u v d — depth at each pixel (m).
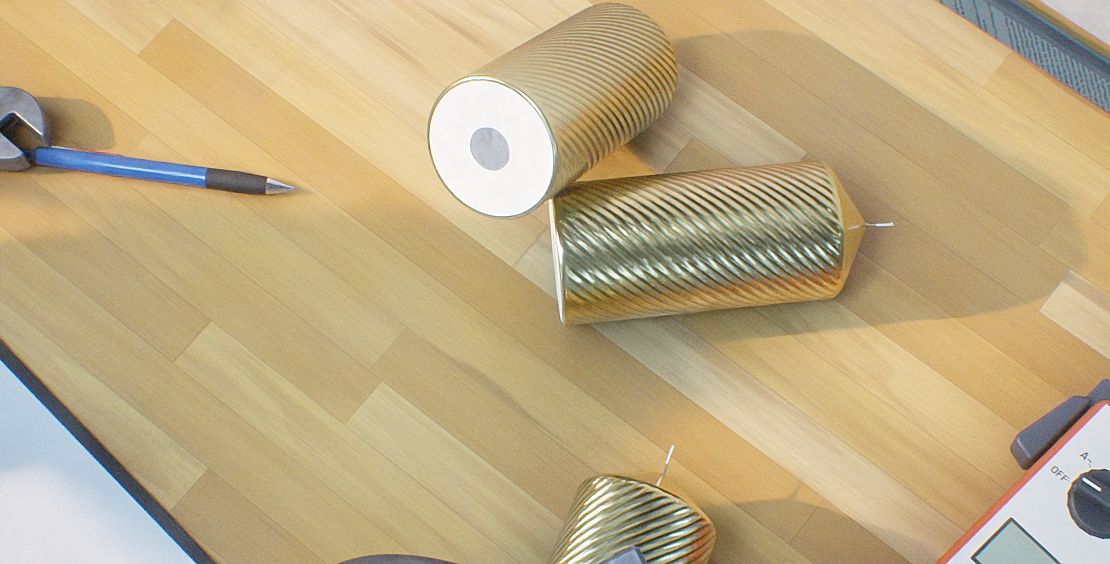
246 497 0.948
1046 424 0.925
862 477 0.946
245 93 1.029
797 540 0.936
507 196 0.902
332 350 0.975
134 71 1.035
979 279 0.983
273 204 1.005
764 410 0.960
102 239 1.000
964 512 0.939
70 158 1.006
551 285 0.986
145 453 0.958
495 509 0.944
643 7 1.043
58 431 0.959
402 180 1.009
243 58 1.037
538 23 1.041
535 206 0.897
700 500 0.944
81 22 1.046
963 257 0.987
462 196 0.914
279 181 1.002
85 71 1.035
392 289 0.987
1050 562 0.892
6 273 0.994
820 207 0.928
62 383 0.972
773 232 0.926
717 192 0.933
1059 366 0.965
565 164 0.891
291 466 0.954
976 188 1.001
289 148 1.017
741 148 1.012
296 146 1.017
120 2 1.050
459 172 0.909
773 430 0.956
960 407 0.958
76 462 0.953
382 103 1.025
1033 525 0.899
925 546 0.933
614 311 0.940
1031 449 0.921
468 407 0.963
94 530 0.940
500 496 0.946
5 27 1.046
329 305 0.984
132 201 1.007
